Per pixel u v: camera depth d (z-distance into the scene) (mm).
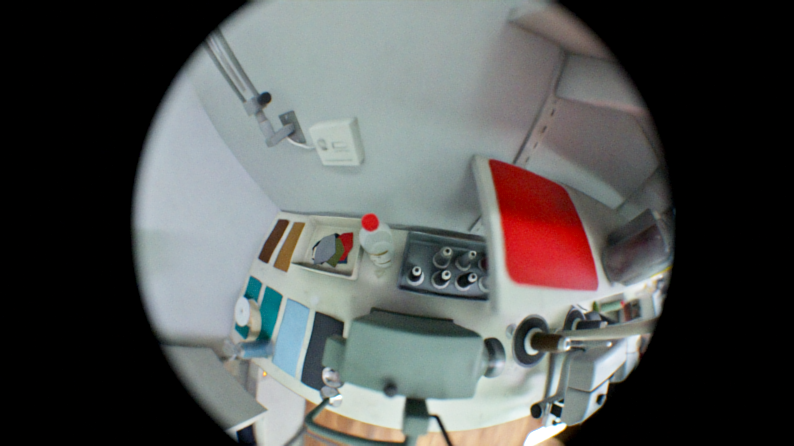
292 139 241
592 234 128
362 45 103
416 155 258
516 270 113
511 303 99
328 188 383
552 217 145
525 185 177
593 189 174
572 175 181
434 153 247
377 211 444
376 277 397
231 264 317
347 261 419
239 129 199
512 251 124
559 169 186
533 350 138
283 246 440
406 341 145
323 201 445
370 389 110
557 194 172
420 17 67
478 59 100
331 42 94
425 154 253
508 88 119
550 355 218
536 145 164
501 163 205
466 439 333
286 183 386
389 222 487
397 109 188
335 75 140
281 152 277
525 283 105
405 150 253
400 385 114
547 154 175
